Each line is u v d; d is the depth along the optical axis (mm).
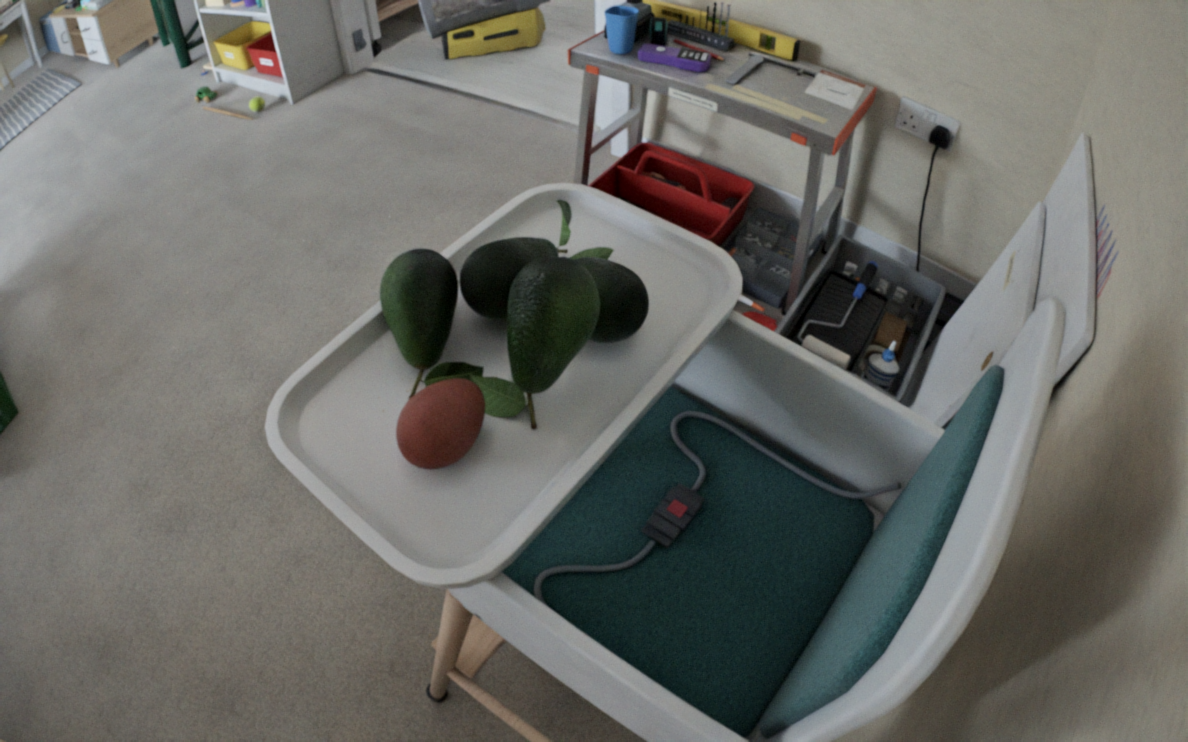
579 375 574
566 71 2285
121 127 2352
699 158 1768
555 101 2143
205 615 1099
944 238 1468
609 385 567
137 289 1657
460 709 1022
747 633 576
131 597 1105
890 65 1251
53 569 1121
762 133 1598
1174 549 252
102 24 2608
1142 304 446
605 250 646
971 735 405
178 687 1002
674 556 625
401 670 1061
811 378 608
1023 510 592
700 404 731
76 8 2652
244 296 1613
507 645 1094
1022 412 289
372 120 2118
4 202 2125
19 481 1254
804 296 1347
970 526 280
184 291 1638
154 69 2750
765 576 609
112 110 2501
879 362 1297
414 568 453
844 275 1408
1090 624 319
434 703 1027
